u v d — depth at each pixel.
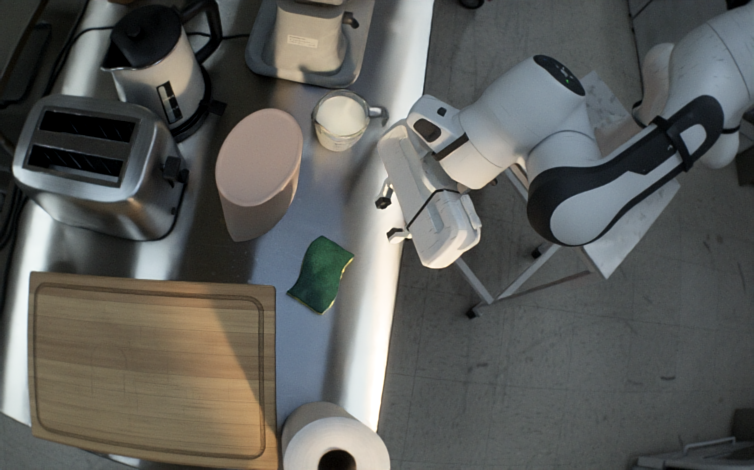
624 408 1.855
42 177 0.596
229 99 0.880
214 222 0.823
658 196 1.124
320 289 0.806
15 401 0.662
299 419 0.639
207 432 0.698
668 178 0.482
